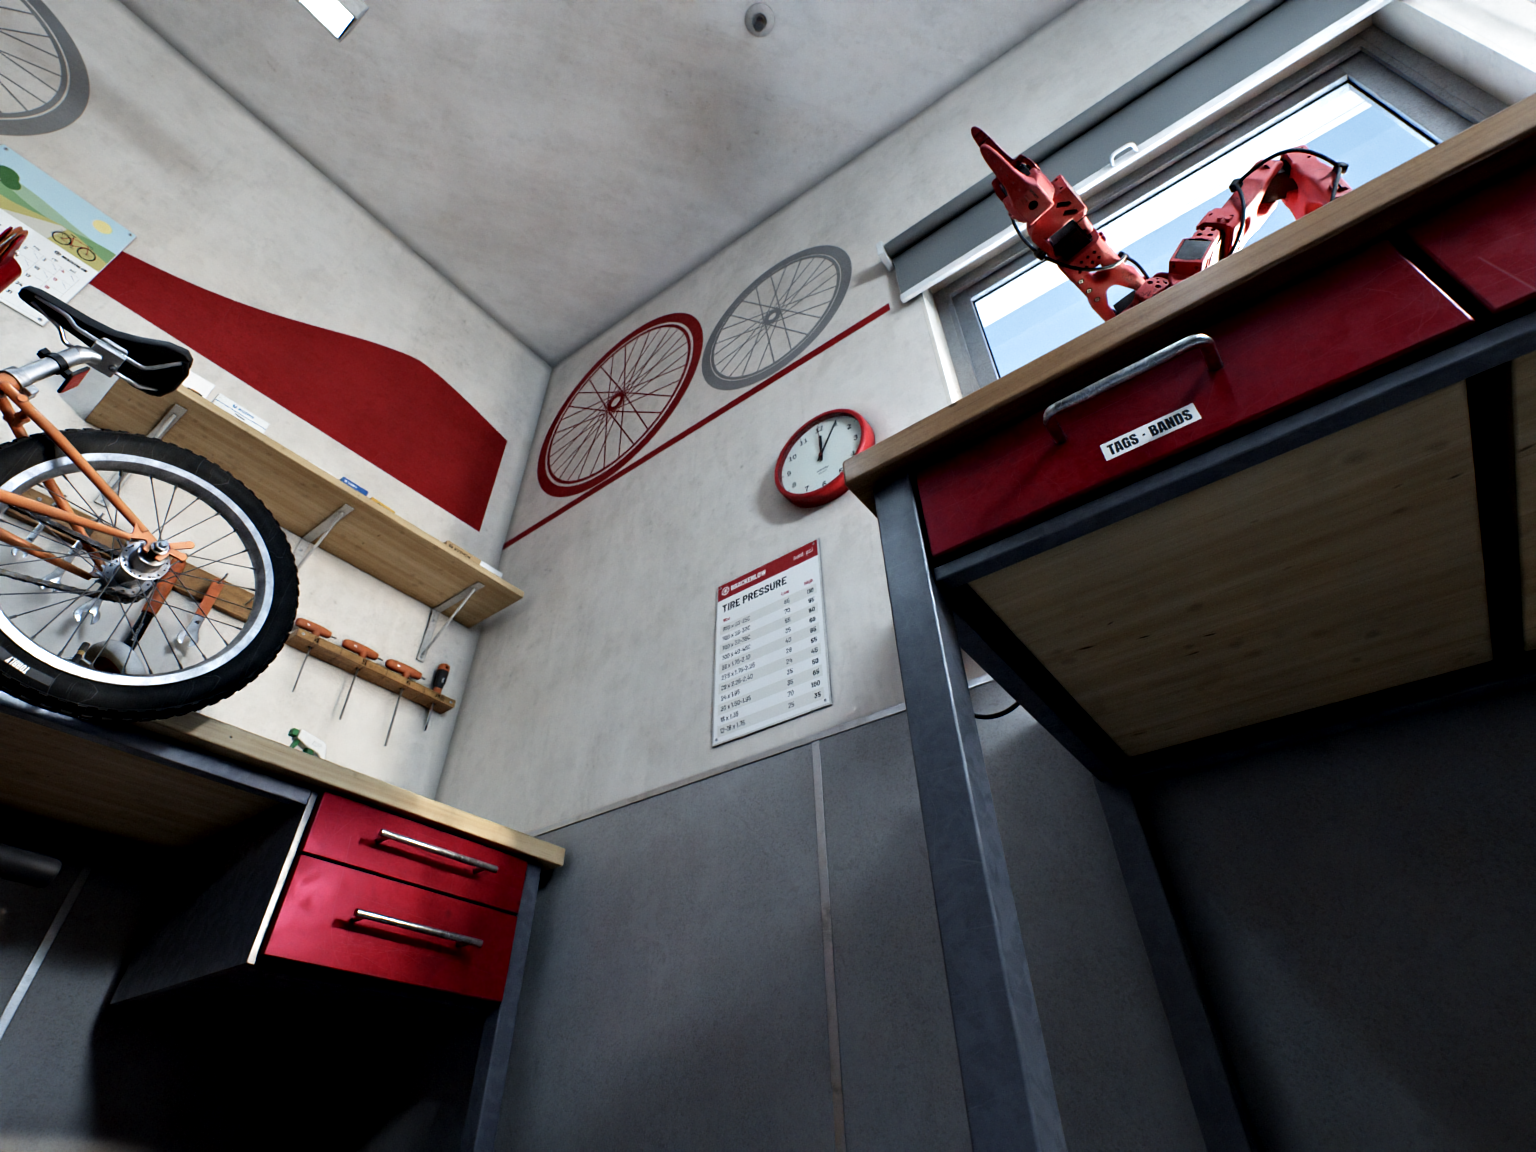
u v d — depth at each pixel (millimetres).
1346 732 894
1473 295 497
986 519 648
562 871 1605
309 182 2636
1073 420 646
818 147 2521
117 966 1434
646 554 2054
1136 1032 870
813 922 1189
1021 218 858
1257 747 903
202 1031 1493
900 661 625
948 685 585
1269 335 572
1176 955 835
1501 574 727
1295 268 580
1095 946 938
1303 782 894
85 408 1782
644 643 1849
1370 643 763
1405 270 533
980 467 684
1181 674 807
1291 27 1542
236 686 1148
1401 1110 717
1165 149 1741
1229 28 1621
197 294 2127
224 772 1195
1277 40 1547
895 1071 1005
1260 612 724
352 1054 1614
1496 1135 675
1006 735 1152
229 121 2467
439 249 2908
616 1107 1234
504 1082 1339
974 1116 429
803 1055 1091
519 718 2021
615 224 2781
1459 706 843
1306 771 898
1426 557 663
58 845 1390
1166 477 573
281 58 2415
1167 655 780
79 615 1553
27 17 2063
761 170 2593
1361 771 866
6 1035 1289
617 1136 1206
